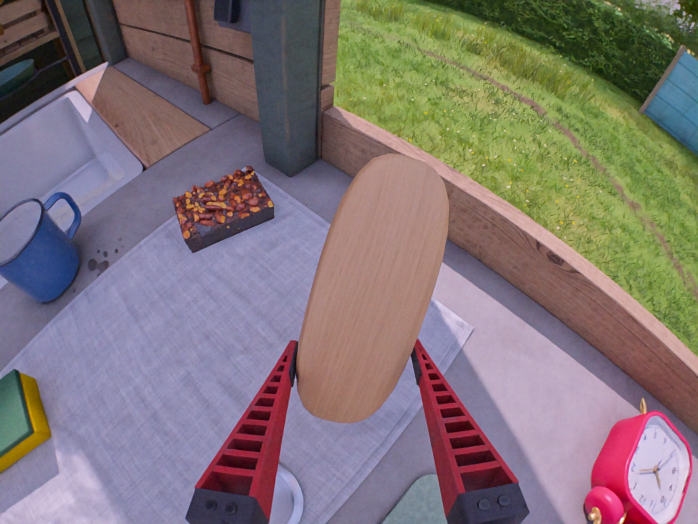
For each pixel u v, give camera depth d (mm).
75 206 260
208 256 292
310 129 334
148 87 488
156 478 178
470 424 114
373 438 220
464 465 103
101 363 218
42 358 206
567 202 2323
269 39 232
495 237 289
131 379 217
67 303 243
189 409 213
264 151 360
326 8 232
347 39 3773
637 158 3104
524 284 299
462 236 318
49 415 181
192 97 463
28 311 228
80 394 199
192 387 224
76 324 232
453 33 4577
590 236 2087
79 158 620
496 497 80
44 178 555
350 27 4232
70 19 851
